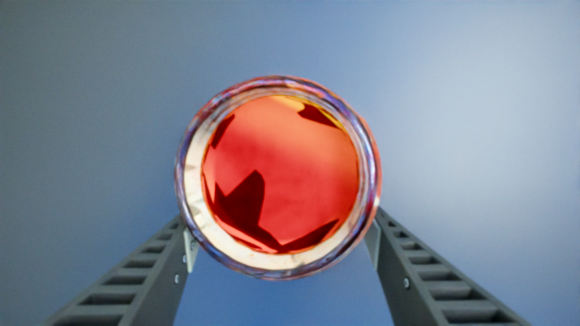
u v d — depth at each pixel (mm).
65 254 212
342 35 197
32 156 211
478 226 196
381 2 195
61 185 211
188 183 128
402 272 106
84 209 210
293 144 141
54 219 212
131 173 208
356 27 197
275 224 142
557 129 192
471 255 197
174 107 205
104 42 206
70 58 207
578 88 190
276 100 140
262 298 205
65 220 211
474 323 90
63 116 209
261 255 138
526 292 196
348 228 126
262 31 200
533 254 195
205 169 143
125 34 205
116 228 209
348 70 198
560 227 193
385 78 196
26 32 209
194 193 133
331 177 140
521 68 192
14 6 209
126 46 205
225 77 202
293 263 128
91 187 209
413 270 103
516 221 195
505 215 195
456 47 194
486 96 193
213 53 202
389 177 198
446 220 197
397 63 196
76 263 212
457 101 194
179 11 202
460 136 195
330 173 140
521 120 193
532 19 191
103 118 207
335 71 198
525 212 194
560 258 194
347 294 202
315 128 140
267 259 135
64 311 87
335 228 140
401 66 196
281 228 142
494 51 192
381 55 196
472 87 194
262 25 200
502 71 192
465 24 193
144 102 206
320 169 140
